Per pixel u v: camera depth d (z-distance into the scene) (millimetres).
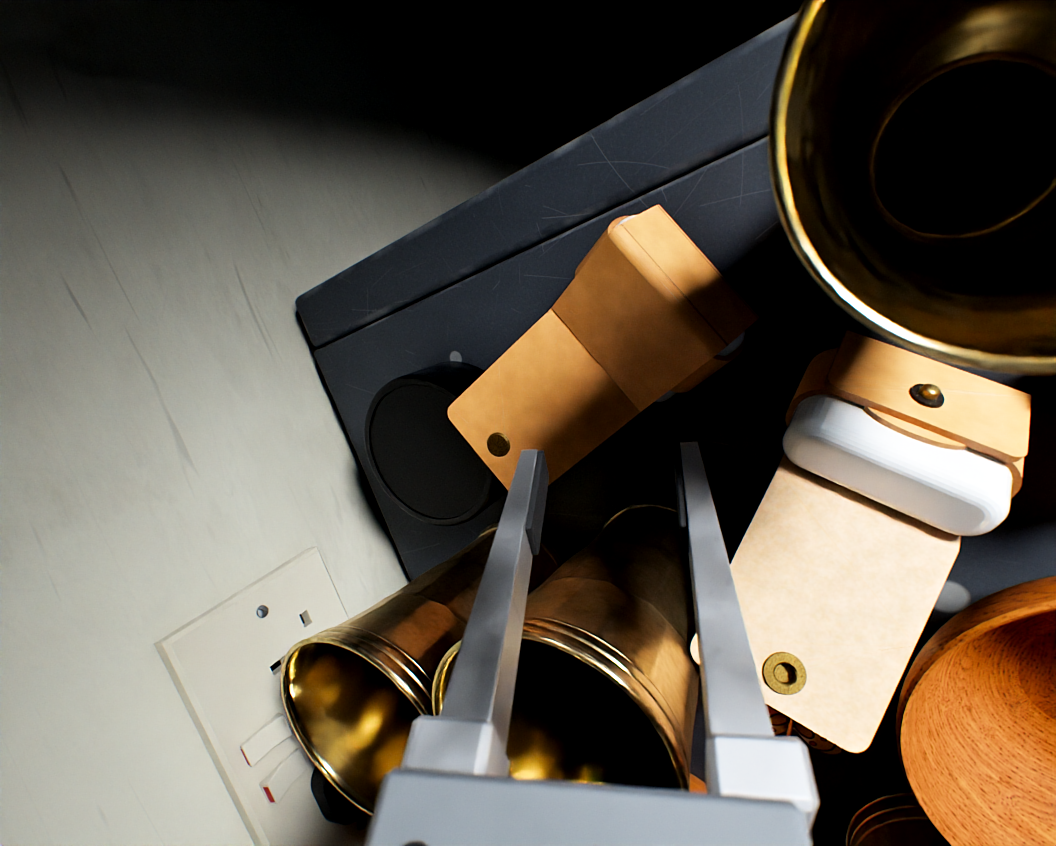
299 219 370
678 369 208
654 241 203
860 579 181
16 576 220
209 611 269
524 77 700
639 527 243
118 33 301
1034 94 167
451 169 525
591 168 235
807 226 105
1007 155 174
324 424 350
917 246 160
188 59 331
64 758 220
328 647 244
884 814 252
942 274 134
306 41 412
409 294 296
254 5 380
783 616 184
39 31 270
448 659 182
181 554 269
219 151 334
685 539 157
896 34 126
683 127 215
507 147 623
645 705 152
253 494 304
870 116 156
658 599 197
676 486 167
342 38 444
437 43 555
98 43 291
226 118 343
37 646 221
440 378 268
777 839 81
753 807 84
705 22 732
